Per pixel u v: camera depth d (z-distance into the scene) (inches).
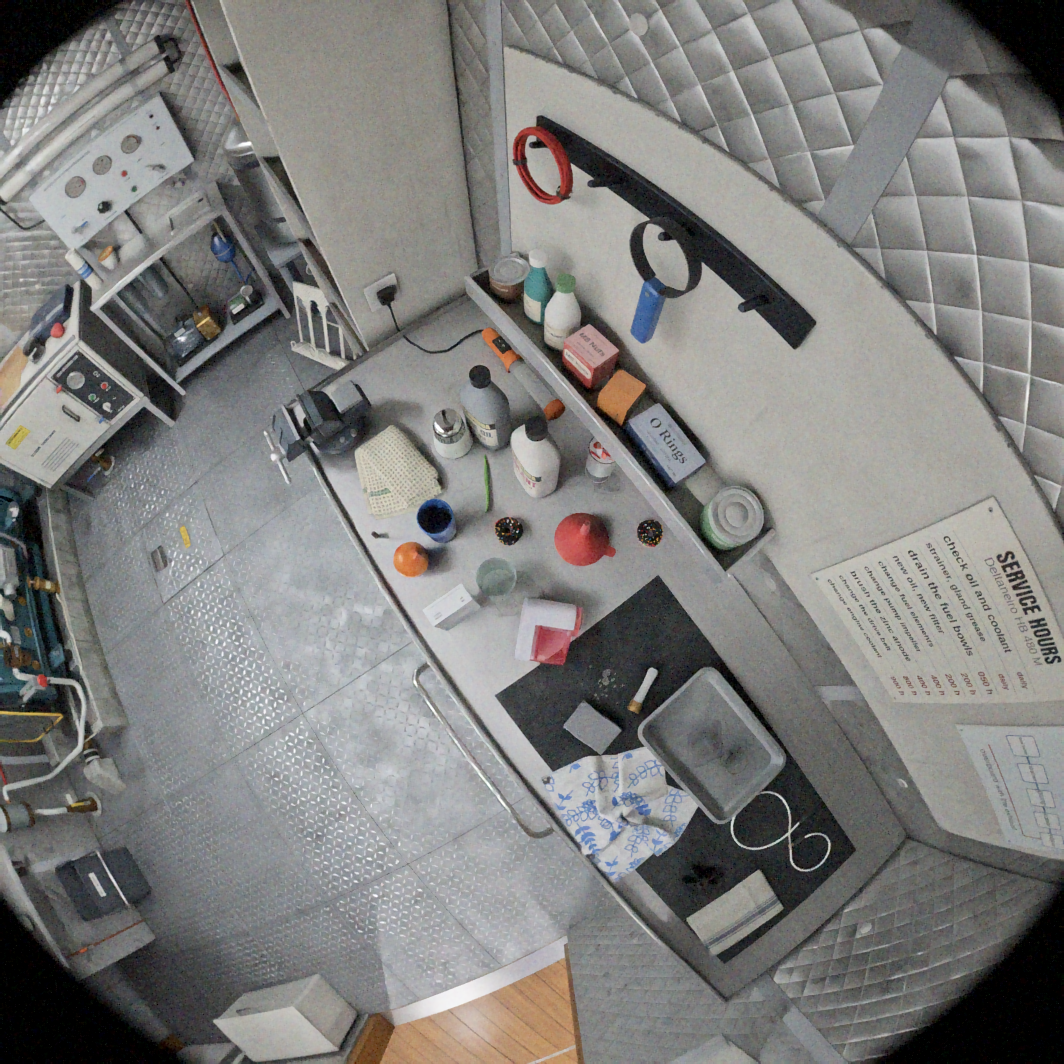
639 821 31.98
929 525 16.69
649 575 39.22
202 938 49.93
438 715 35.96
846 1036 13.28
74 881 40.16
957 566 15.83
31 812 39.37
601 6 13.62
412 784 63.60
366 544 40.11
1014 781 14.71
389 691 68.22
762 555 33.22
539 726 35.35
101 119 36.12
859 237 13.16
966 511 14.27
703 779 33.44
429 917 55.90
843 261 14.00
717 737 34.55
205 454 80.97
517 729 35.39
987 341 10.64
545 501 41.26
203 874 55.31
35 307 52.37
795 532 27.01
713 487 31.38
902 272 12.43
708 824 32.23
